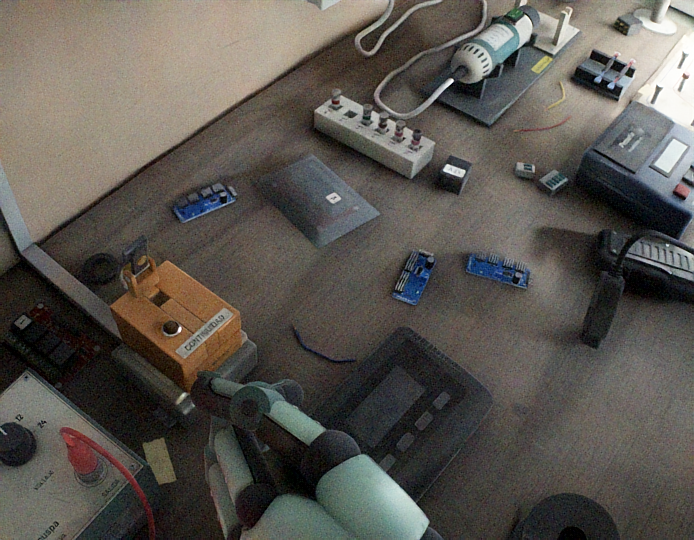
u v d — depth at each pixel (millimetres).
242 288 639
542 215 726
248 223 690
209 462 237
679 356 623
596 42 966
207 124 793
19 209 620
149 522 434
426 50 898
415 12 971
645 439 566
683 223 685
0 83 524
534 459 550
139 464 448
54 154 621
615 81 866
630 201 717
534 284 666
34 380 480
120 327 525
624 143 730
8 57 516
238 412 212
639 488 537
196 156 747
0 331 589
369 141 746
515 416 574
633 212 723
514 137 805
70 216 685
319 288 645
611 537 464
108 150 680
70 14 545
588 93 878
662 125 760
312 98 823
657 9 999
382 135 749
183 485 517
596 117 846
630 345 627
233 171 735
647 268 647
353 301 638
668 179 704
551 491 533
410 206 720
